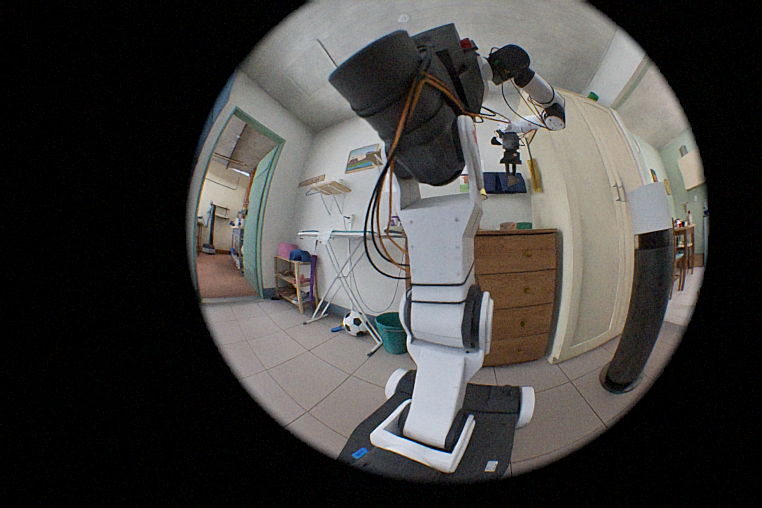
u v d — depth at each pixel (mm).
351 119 1614
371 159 1268
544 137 805
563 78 917
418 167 250
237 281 730
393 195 1322
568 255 655
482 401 303
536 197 1061
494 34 645
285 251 1176
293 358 388
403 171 269
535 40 590
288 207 1424
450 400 190
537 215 1060
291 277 1214
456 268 257
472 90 275
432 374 239
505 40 689
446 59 196
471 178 253
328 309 1231
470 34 681
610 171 638
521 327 660
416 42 203
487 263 741
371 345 860
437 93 163
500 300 702
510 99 1367
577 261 605
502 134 698
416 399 200
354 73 90
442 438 109
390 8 333
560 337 572
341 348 717
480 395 336
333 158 1524
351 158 1459
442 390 209
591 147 687
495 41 725
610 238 592
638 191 309
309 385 270
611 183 627
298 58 430
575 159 691
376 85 111
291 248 1245
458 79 234
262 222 996
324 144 1614
